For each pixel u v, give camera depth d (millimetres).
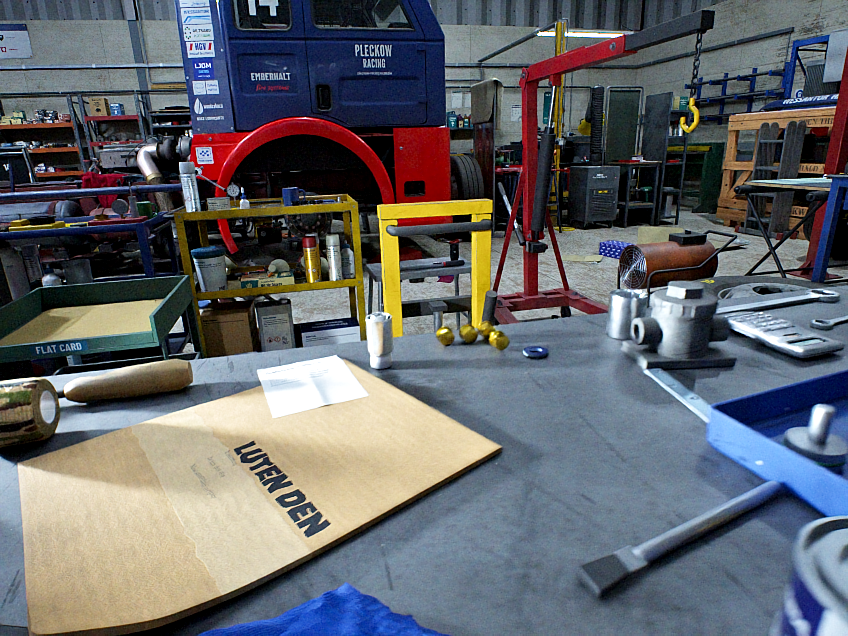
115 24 7737
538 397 435
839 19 6144
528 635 223
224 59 3878
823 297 659
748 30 7417
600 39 9589
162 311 1451
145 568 255
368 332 491
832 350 490
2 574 263
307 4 3895
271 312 2386
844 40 5512
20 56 7558
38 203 4139
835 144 3846
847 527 215
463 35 8993
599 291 3932
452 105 9309
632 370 480
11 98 7696
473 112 6446
